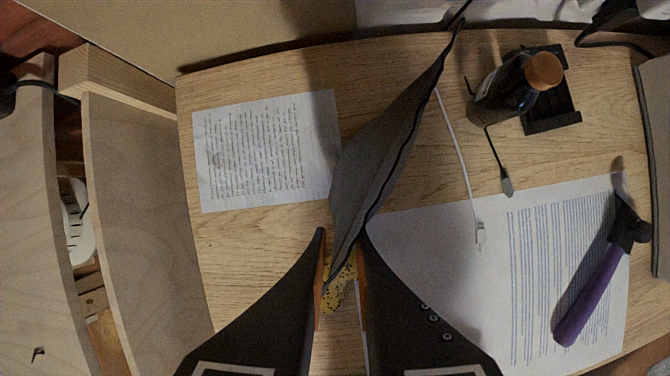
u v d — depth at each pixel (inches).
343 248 6.68
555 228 14.17
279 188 14.72
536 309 14.34
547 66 8.65
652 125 12.89
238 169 14.78
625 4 8.00
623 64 13.61
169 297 15.35
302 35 14.63
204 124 14.78
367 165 7.74
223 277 15.00
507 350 14.48
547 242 14.21
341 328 14.82
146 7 9.45
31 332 11.55
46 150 11.37
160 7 9.72
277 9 11.81
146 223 14.55
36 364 11.63
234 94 14.68
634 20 13.06
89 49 10.29
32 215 11.28
